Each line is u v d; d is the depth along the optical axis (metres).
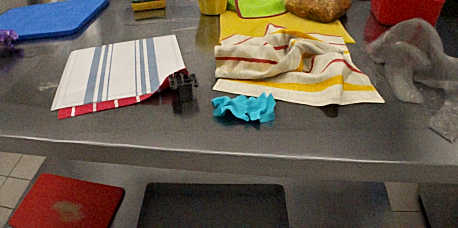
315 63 0.532
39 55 0.696
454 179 0.380
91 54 0.661
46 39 0.770
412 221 1.268
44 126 0.482
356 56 0.603
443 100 0.477
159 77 0.564
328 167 0.402
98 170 1.306
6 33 0.717
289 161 0.406
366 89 0.507
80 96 0.535
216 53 0.560
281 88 0.520
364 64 0.577
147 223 1.092
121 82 0.560
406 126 0.432
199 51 0.643
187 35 0.709
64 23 0.807
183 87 0.491
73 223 1.086
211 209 1.125
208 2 0.772
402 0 0.672
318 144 0.416
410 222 1.265
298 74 0.517
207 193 1.180
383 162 0.383
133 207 1.152
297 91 0.511
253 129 0.448
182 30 0.734
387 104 0.476
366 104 0.478
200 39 0.688
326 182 1.184
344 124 0.444
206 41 0.679
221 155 0.418
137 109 0.501
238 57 0.554
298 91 0.511
